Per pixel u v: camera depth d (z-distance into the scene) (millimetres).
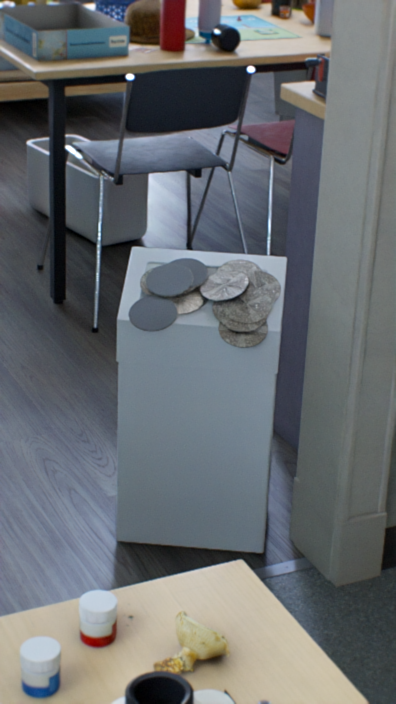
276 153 4262
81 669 1179
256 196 5279
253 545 2971
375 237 2557
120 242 4748
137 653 1202
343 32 2520
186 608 1266
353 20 2483
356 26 2477
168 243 4759
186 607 1268
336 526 2835
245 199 5239
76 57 3985
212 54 4114
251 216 5059
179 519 2961
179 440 2879
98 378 3754
